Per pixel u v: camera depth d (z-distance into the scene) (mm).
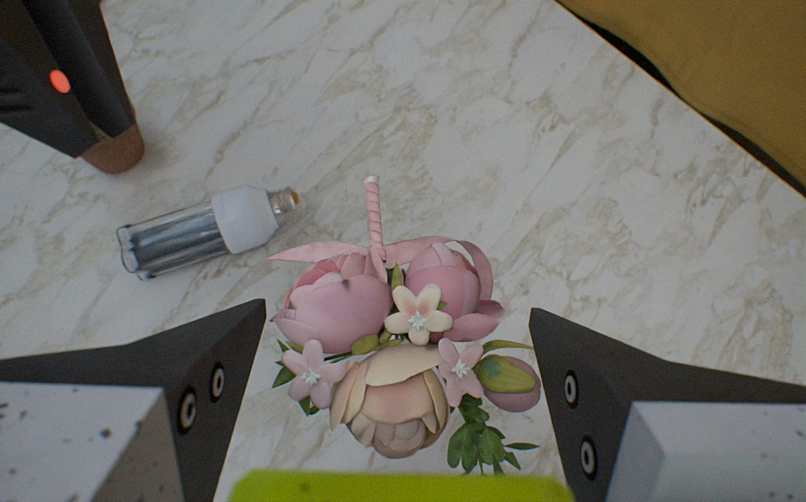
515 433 360
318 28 496
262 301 138
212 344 101
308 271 129
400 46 496
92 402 75
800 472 73
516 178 446
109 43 118
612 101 492
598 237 430
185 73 460
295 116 452
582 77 501
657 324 403
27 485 61
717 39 444
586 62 510
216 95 454
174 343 101
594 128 477
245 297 382
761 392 88
